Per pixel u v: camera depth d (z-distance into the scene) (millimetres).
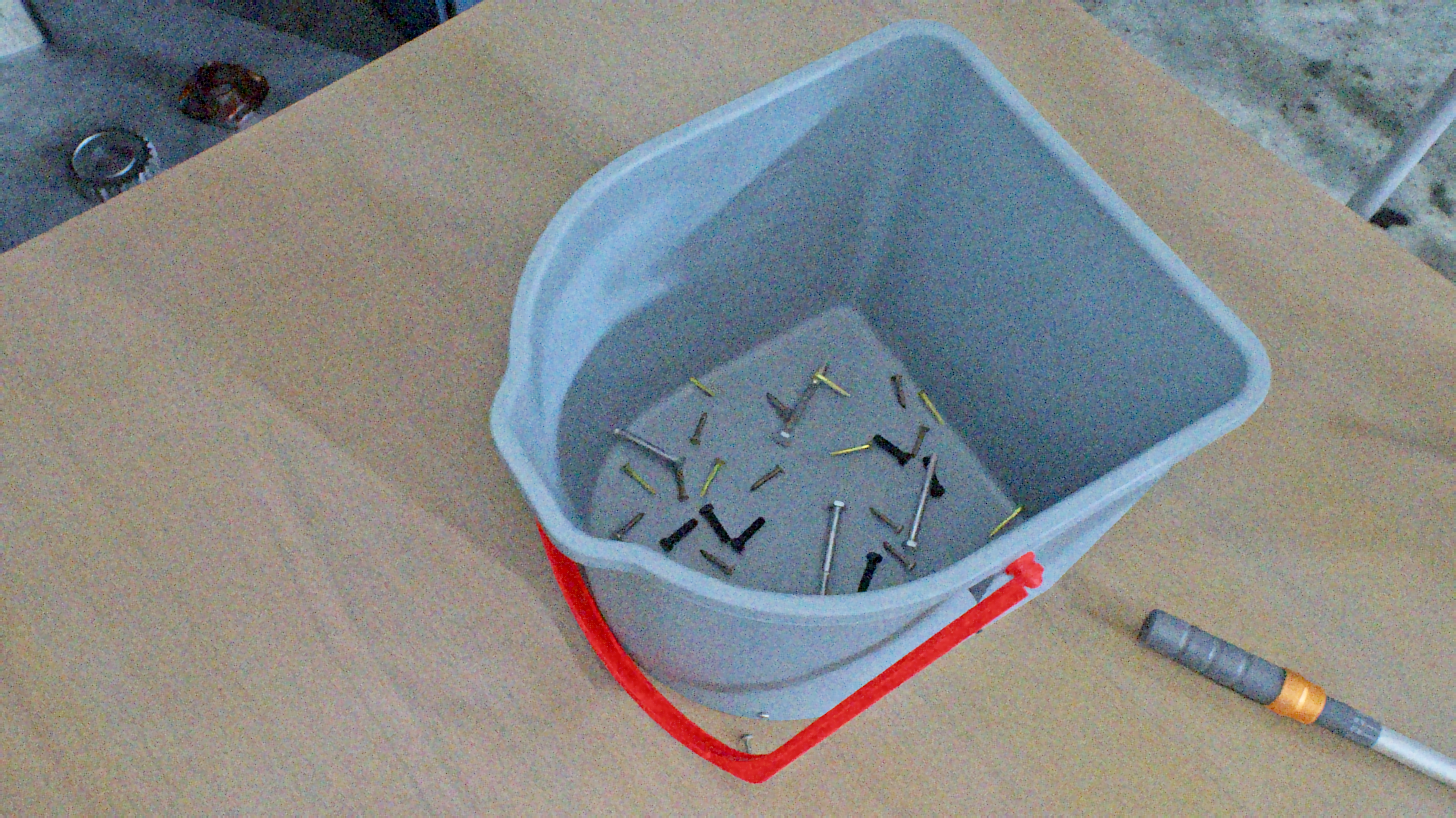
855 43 747
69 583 859
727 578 867
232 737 815
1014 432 858
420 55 1081
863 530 886
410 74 1071
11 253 977
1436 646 865
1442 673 856
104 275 971
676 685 814
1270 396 949
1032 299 783
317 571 867
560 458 748
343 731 818
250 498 890
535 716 824
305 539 877
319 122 1045
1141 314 708
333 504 890
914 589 591
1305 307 986
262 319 957
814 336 959
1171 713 838
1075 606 869
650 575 597
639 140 1047
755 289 882
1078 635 860
